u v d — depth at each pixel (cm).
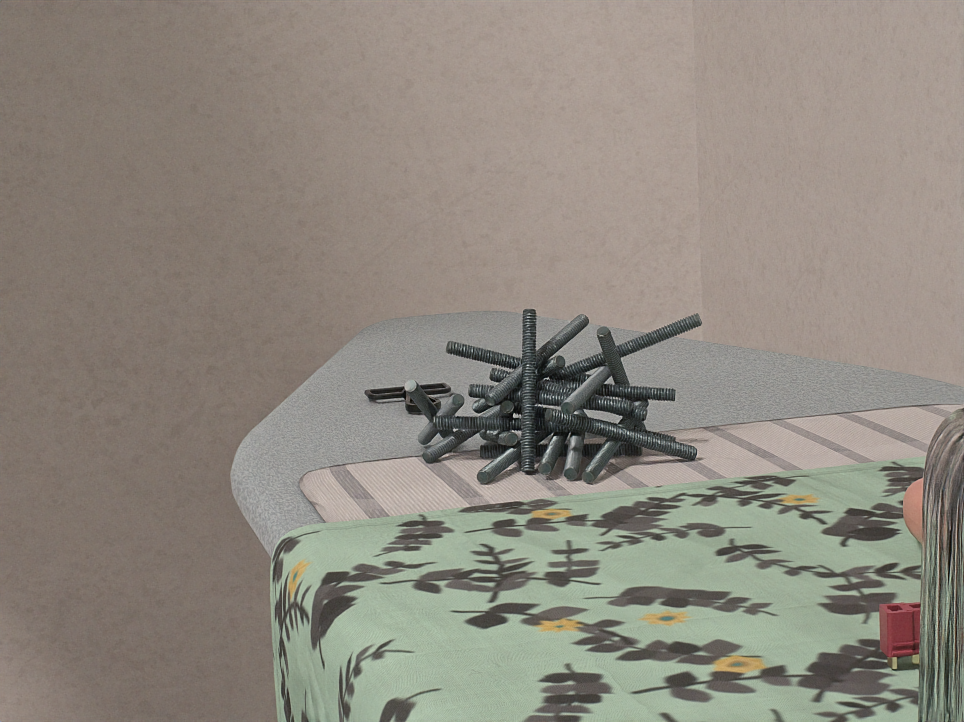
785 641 65.9
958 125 120.9
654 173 162.0
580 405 88.4
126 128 151.5
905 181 128.1
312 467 94.8
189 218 153.6
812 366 113.1
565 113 159.5
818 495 83.9
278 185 154.9
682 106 161.8
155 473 155.9
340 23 154.2
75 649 156.4
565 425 88.9
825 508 81.9
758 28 148.5
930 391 105.0
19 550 154.2
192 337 155.0
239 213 154.5
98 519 155.4
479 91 157.6
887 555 75.0
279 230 155.4
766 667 63.5
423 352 123.4
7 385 152.2
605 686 62.6
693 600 70.7
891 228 130.6
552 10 158.0
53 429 153.5
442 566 76.6
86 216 151.7
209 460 156.8
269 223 155.1
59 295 152.1
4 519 153.6
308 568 78.2
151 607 157.4
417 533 81.4
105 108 150.9
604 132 160.5
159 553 156.9
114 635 157.0
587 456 92.8
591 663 64.8
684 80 161.5
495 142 158.5
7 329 151.6
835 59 136.4
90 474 154.7
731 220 156.9
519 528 81.2
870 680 61.9
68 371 153.1
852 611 68.7
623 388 92.9
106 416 154.3
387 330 132.0
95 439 154.4
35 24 148.8
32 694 156.1
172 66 151.6
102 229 152.2
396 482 90.1
